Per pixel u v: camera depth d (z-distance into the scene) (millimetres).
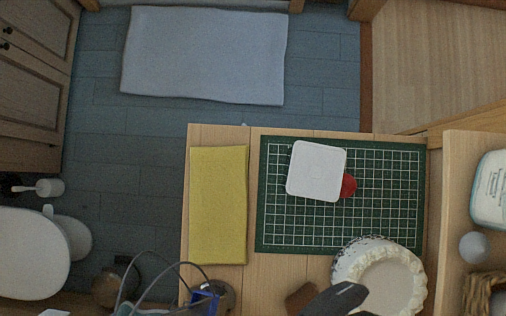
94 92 1855
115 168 1820
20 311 1403
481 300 445
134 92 1835
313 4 1909
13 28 1272
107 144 1831
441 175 868
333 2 1898
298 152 792
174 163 1825
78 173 1816
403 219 915
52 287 1320
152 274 1773
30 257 1325
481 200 494
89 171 1817
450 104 1870
